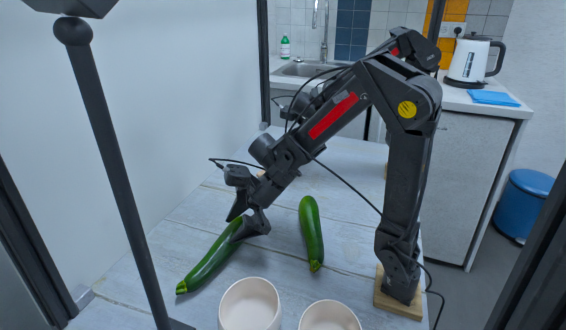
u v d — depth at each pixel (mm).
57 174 442
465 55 1234
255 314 477
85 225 498
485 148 1138
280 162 540
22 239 385
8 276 640
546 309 160
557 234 149
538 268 161
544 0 1353
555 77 1459
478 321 1198
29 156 403
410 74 419
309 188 809
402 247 446
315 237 596
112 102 514
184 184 746
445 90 1233
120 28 508
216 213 708
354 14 1633
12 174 387
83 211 491
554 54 1423
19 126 387
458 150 1175
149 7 560
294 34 1790
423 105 343
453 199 1268
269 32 1845
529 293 166
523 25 1416
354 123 1283
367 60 375
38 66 397
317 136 480
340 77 389
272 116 1406
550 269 151
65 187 456
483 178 1188
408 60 733
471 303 1269
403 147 394
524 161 1668
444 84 1320
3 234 371
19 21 370
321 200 763
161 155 650
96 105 265
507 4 1396
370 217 708
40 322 721
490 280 1375
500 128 1091
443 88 1260
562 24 1367
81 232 493
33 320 704
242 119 1004
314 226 621
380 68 362
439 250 1399
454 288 1333
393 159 409
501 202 1647
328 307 467
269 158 577
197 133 767
